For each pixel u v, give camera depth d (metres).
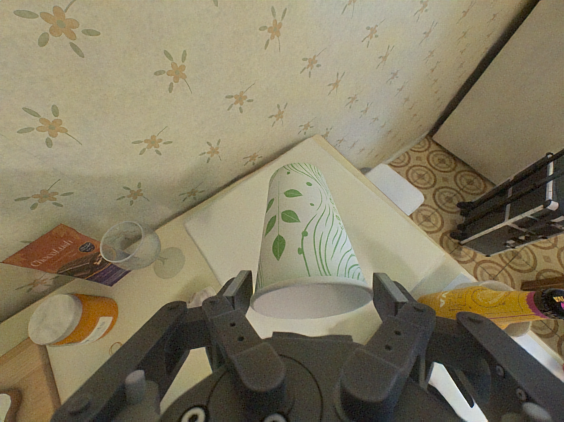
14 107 0.258
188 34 0.306
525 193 0.872
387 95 0.783
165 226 0.512
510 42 0.958
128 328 0.421
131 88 0.313
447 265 0.446
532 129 1.048
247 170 0.615
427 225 1.262
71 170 0.344
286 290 0.185
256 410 0.056
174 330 0.097
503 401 0.069
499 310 0.259
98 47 0.263
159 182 0.463
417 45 0.665
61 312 0.345
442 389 0.265
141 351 0.080
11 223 0.349
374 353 0.069
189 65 0.335
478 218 1.089
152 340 0.086
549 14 0.838
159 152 0.412
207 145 0.468
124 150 0.371
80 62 0.263
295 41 0.412
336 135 0.774
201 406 0.061
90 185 0.380
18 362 0.389
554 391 0.060
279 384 0.057
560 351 0.979
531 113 1.022
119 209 0.453
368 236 0.461
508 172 1.222
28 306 0.449
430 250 0.443
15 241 0.373
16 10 0.211
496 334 0.082
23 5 0.212
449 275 0.438
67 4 0.227
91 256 0.361
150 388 0.074
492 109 1.132
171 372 0.094
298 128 0.614
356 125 0.810
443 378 0.273
